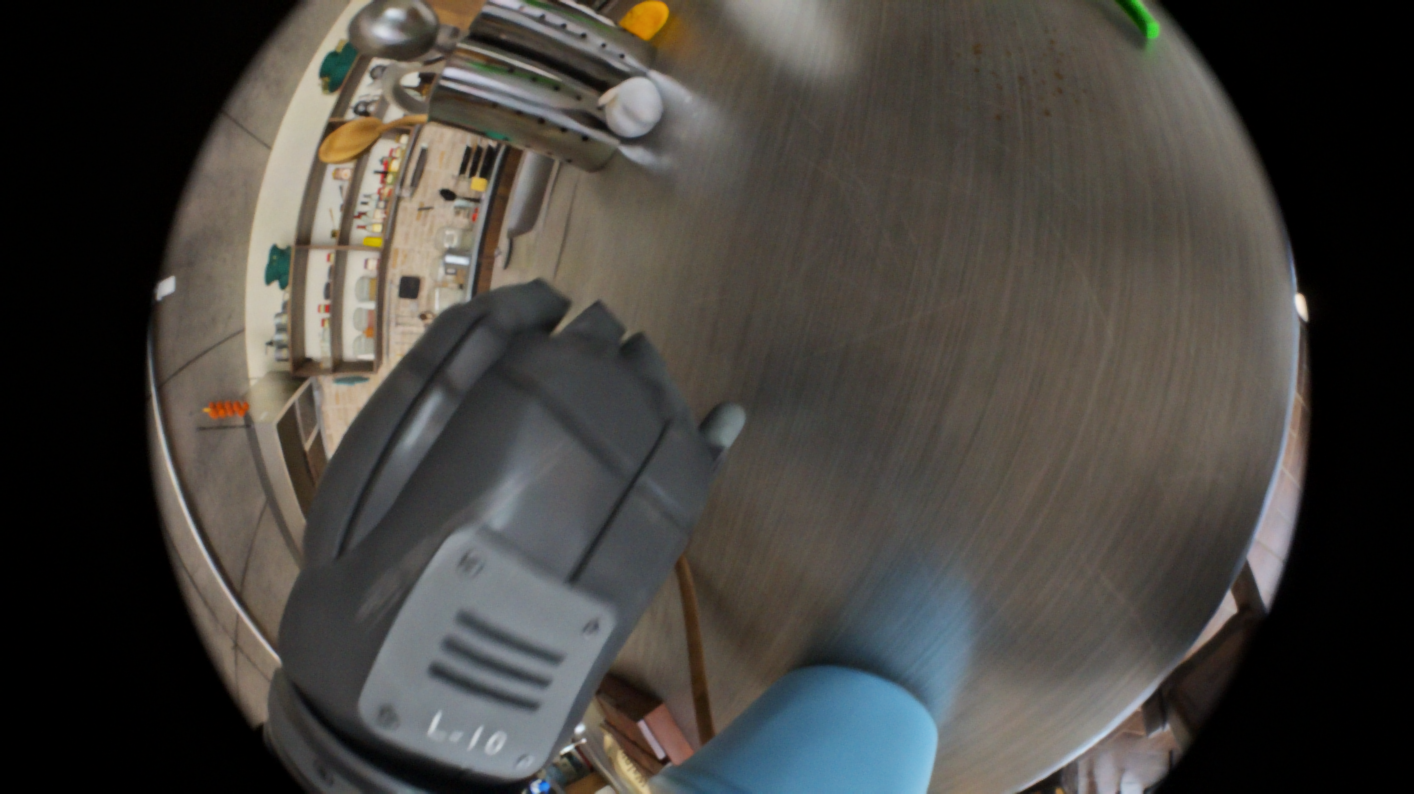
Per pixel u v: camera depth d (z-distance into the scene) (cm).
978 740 6.3
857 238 11.1
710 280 16.2
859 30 9.0
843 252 11.6
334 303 95.9
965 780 5.7
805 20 10.7
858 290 11.3
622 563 5.1
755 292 14.4
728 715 16.8
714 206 15.9
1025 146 6.2
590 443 5.1
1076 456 6.4
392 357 153.2
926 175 9.0
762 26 12.6
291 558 70.4
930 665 8.9
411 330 160.0
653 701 22.7
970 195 8.1
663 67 19.3
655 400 6.6
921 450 10.0
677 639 19.8
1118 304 5.1
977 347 8.6
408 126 86.6
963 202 8.3
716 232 15.8
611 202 23.3
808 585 13.0
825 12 9.8
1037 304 7.1
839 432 12.1
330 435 119.3
